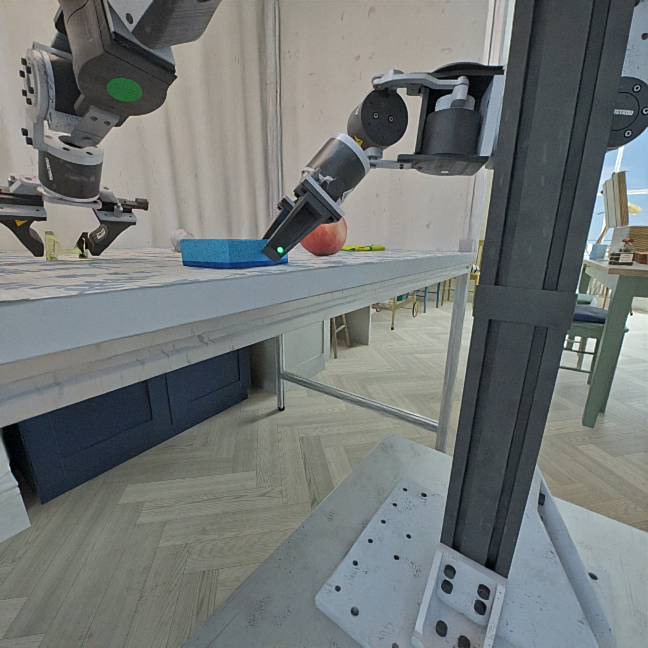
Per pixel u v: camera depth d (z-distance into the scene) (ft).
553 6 0.585
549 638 0.841
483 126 1.031
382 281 1.423
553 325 0.691
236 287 0.753
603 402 5.150
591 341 9.047
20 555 2.715
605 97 0.570
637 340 9.184
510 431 0.797
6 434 3.673
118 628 2.216
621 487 3.576
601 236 11.995
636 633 0.957
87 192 1.126
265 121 4.127
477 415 0.872
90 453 3.479
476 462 0.869
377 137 1.091
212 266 0.959
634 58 0.866
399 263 1.536
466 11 2.740
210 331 0.756
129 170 2.923
